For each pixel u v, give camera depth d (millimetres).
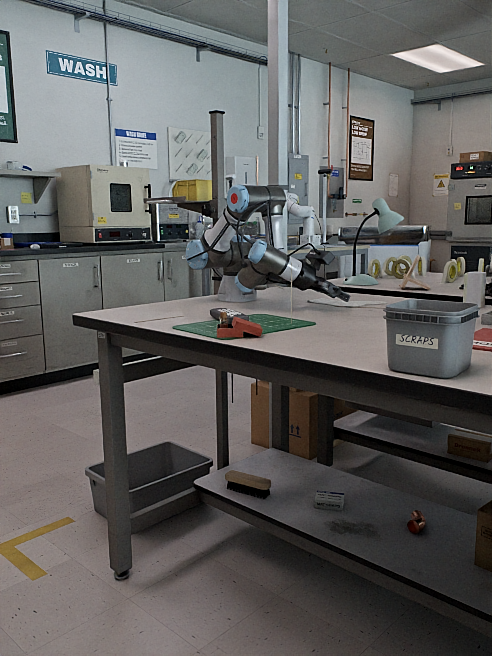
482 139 7426
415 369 970
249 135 5822
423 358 957
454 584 1425
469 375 970
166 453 2447
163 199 2048
